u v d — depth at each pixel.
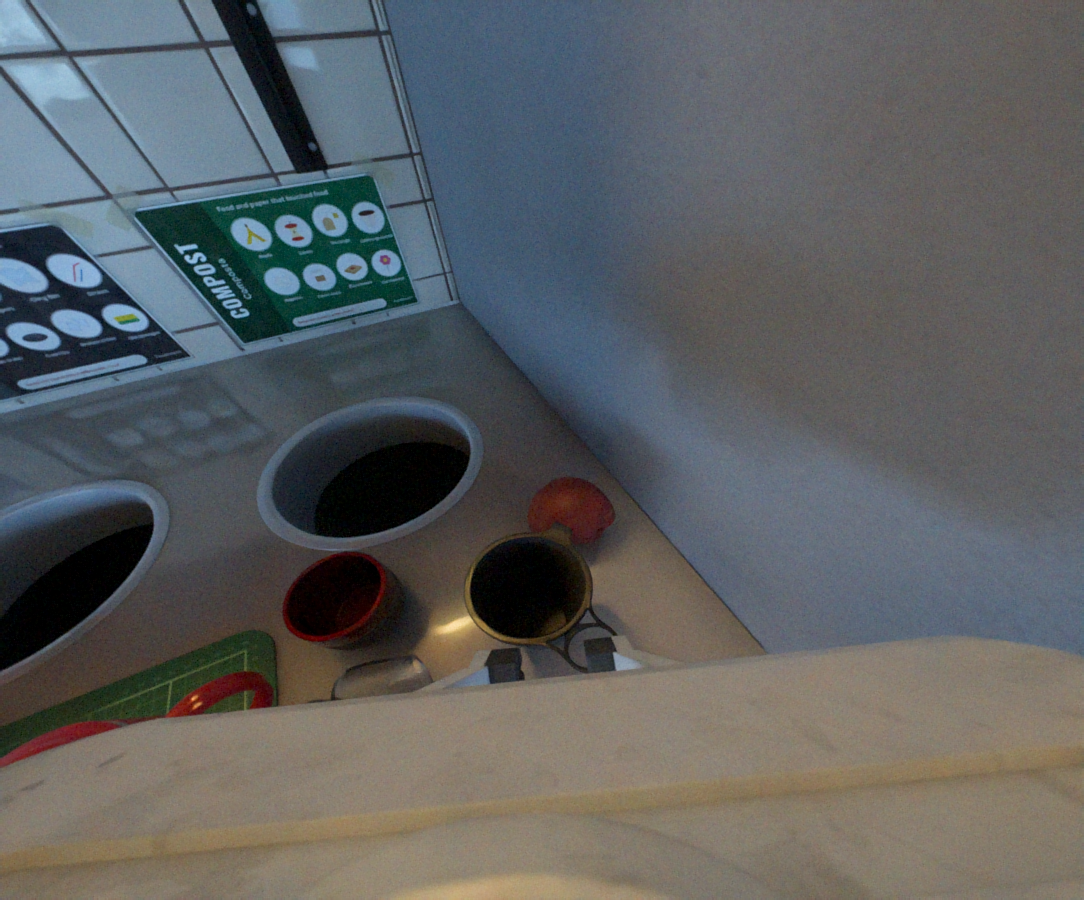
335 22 0.390
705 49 0.139
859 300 0.130
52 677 0.288
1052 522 0.111
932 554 0.144
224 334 0.561
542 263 0.328
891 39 0.098
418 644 0.290
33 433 0.486
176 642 0.301
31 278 0.437
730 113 0.141
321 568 0.282
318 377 0.537
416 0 0.328
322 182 0.477
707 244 0.174
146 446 0.458
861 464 0.154
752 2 0.121
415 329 0.613
